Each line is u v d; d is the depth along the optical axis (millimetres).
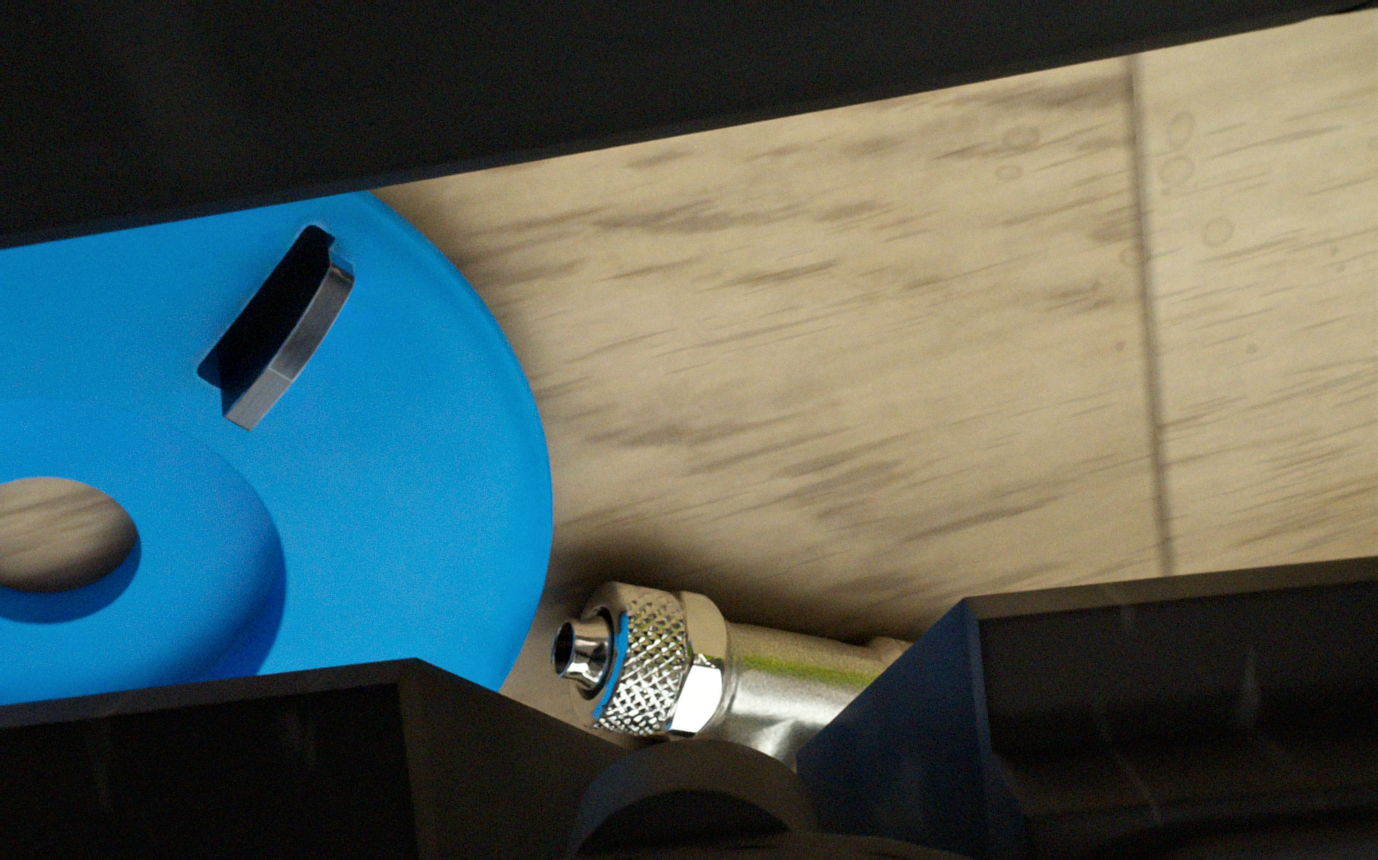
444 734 109
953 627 108
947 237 204
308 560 196
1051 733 100
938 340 211
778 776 84
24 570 204
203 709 100
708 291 202
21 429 190
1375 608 99
